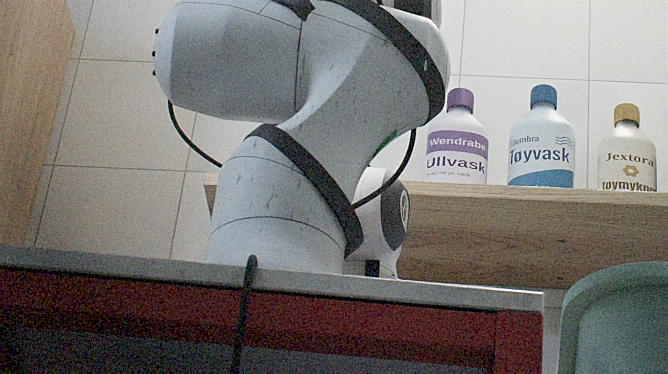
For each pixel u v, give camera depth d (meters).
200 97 1.507
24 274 1.150
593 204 2.338
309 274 1.162
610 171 2.460
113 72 2.773
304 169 1.411
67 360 1.251
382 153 2.669
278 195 1.395
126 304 1.141
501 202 2.348
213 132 2.698
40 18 2.616
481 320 1.151
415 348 1.143
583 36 2.803
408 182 2.359
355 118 1.463
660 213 2.344
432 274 2.505
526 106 2.719
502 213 2.369
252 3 1.519
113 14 2.846
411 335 1.141
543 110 2.546
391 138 1.510
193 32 1.500
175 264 1.160
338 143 1.445
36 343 1.234
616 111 2.544
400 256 2.472
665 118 2.701
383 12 1.512
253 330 1.139
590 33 2.807
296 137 1.430
